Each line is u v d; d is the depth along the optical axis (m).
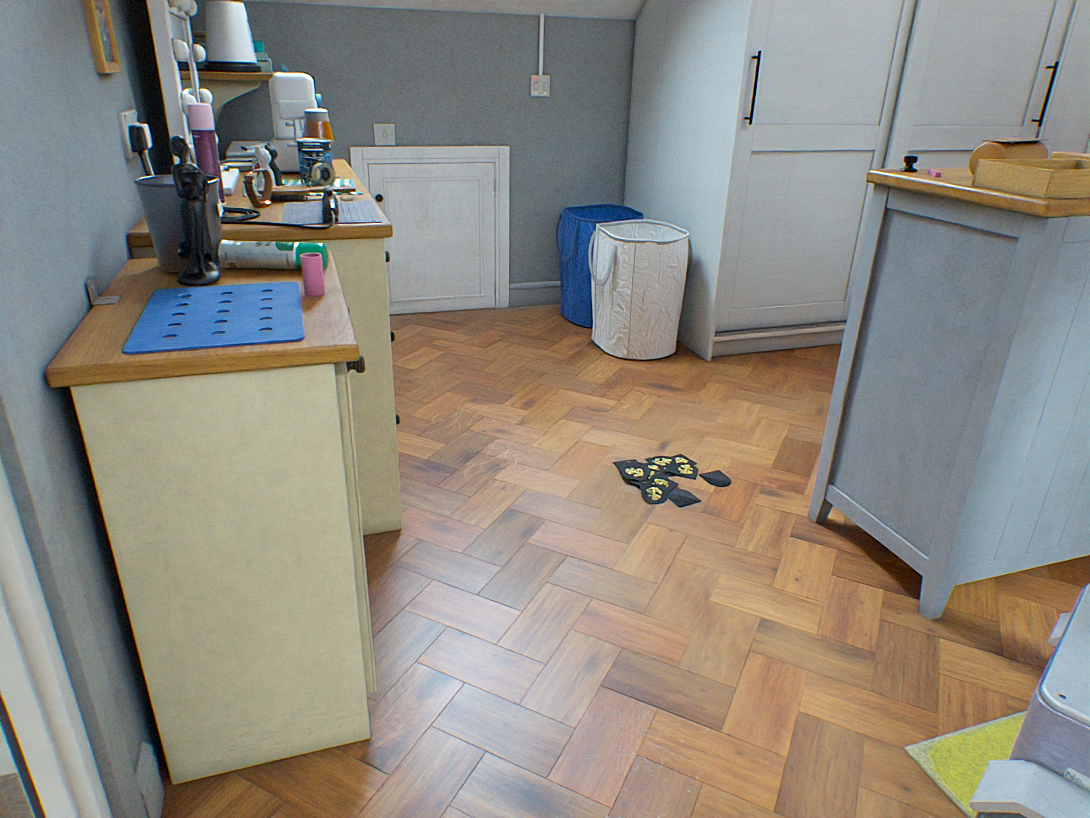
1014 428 1.428
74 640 0.849
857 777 1.224
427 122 3.176
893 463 1.650
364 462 1.747
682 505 1.980
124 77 1.544
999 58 2.890
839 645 1.508
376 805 1.157
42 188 0.956
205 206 1.200
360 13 2.938
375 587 1.643
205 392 0.952
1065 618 1.385
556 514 1.931
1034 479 1.510
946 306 1.469
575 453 2.244
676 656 1.469
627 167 3.515
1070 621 1.167
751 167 2.779
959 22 2.774
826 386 2.780
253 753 1.206
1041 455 1.486
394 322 3.361
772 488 2.079
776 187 2.846
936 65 2.816
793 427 2.446
